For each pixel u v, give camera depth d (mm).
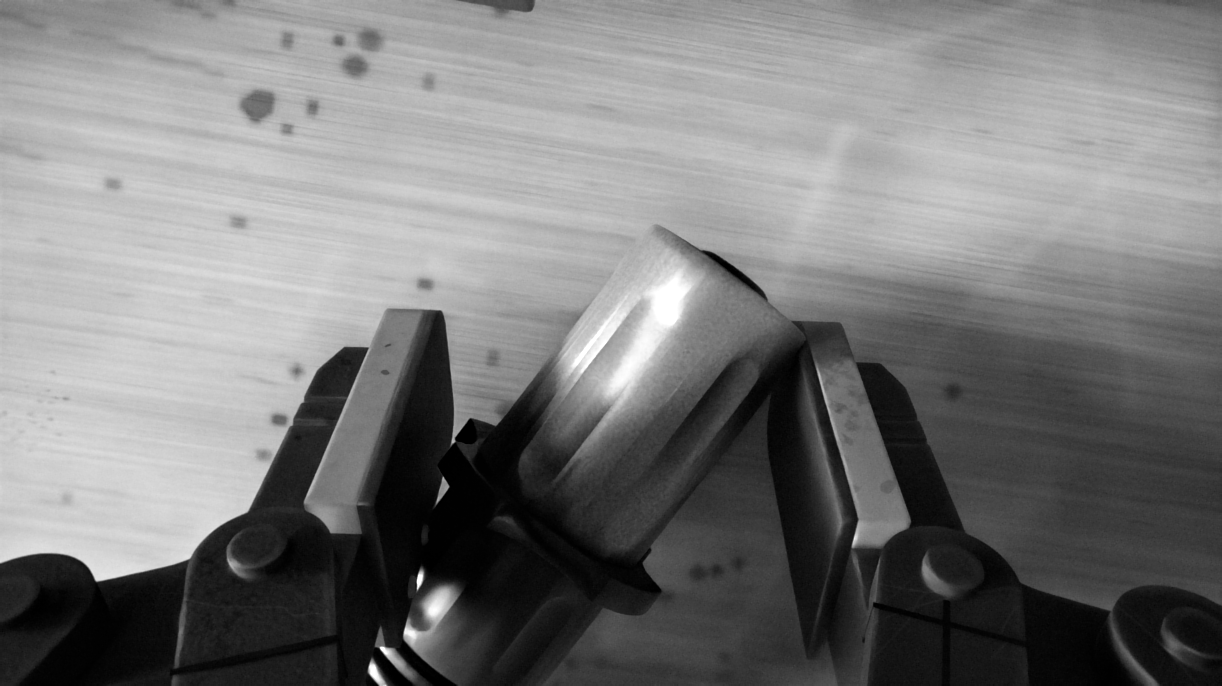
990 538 134
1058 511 134
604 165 127
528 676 106
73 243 125
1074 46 129
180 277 126
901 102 128
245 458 128
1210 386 133
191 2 123
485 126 126
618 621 132
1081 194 130
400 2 124
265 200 125
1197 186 131
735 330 99
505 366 128
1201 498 134
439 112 125
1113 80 129
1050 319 131
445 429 118
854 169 129
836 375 102
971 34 128
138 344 126
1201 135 130
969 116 129
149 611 77
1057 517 134
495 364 128
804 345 106
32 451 126
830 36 127
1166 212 131
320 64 124
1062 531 134
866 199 129
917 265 130
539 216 127
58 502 127
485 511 97
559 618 105
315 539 78
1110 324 132
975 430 132
